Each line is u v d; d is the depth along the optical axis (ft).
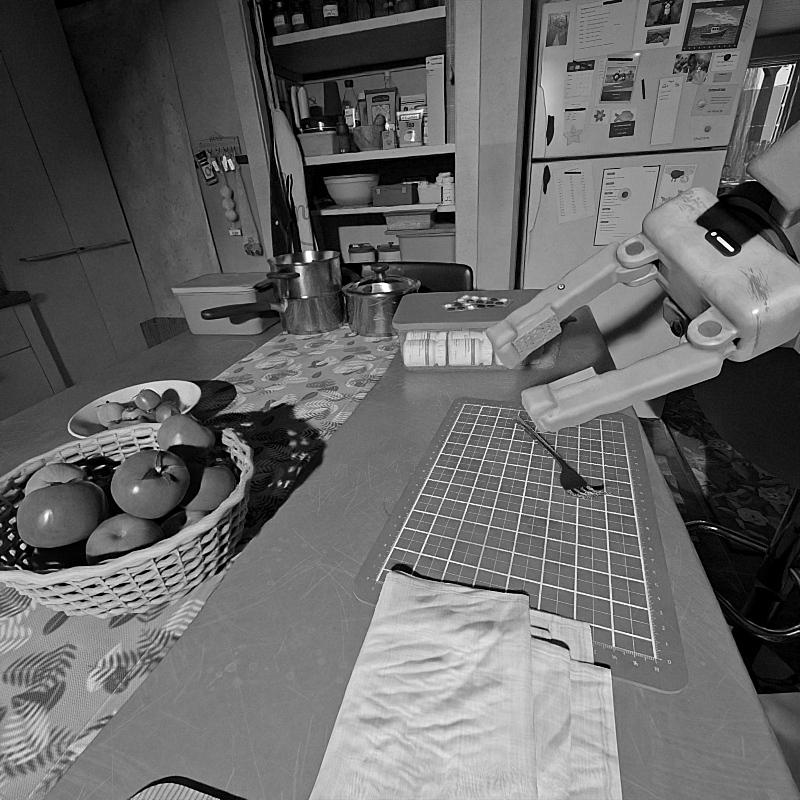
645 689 0.883
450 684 0.892
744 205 0.668
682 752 0.783
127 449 1.485
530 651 0.936
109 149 6.181
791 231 0.610
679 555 1.176
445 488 1.479
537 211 5.942
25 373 5.245
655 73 5.035
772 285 0.616
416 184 6.571
